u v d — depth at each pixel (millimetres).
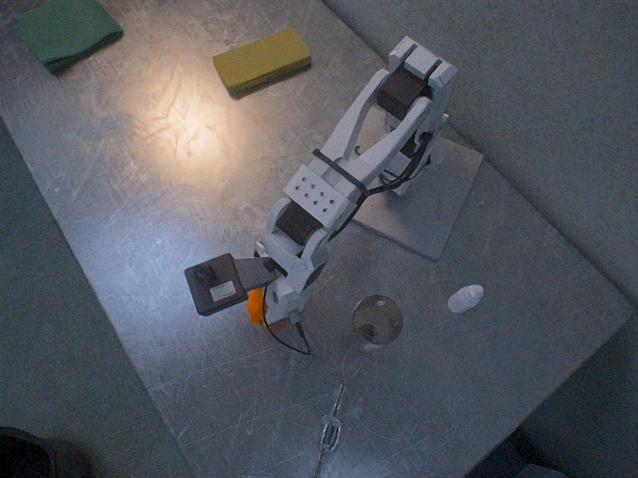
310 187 325
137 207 556
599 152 452
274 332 496
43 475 1107
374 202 551
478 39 502
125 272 521
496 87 522
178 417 458
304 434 454
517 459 1010
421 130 385
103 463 1136
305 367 481
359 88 640
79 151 589
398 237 533
